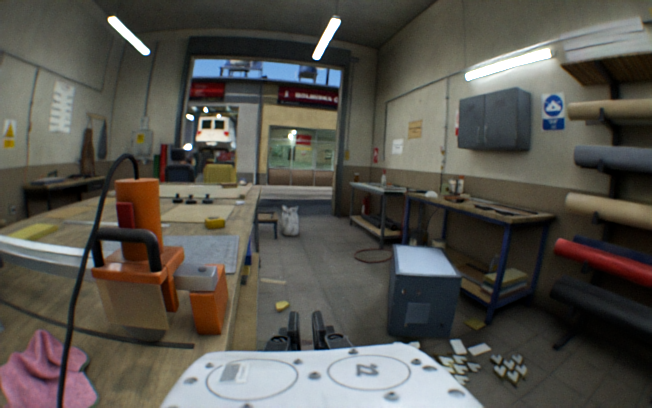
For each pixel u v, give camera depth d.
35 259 0.170
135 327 0.238
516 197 2.187
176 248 0.329
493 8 2.190
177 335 0.288
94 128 2.780
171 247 0.329
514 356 1.267
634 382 0.670
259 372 0.069
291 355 0.088
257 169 10.696
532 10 1.729
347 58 4.828
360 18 3.933
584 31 1.038
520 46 1.973
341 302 2.002
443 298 1.529
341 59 4.787
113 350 0.200
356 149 5.387
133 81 3.400
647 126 0.970
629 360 0.870
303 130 14.626
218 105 9.607
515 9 1.917
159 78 3.637
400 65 4.311
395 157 4.529
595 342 1.198
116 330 0.240
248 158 10.477
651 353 0.749
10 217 0.848
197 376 0.060
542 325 1.572
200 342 0.290
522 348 1.344
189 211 1.086
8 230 0.280
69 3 1.068
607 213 1.085
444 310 1.539
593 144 1.426
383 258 3.108
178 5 2.796
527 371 1.107
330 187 11.759
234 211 1.203
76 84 1.987
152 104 3.677
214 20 3.586
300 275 2.444
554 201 1.793
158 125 3.804
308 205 6.542
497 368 1.184
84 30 1.714
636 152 0.887
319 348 0.123
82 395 0.100
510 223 1.567
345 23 4.136
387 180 4.823
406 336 1.581
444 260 1.804
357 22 4.085
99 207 0.186
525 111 1.949
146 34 3.288
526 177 2.076
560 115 1.688
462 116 2.572
